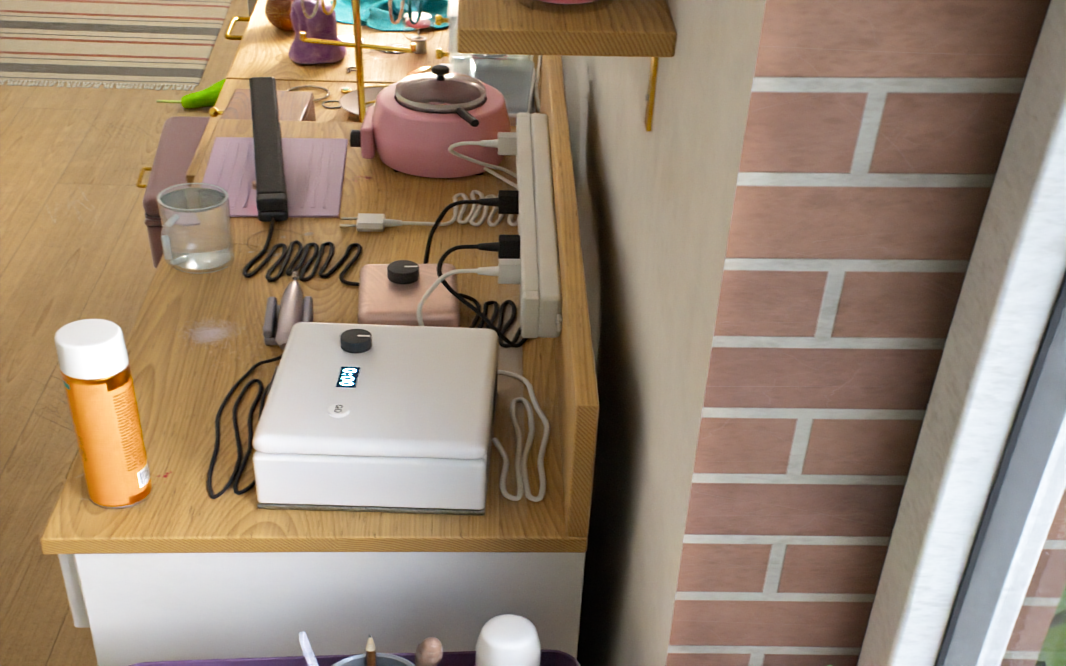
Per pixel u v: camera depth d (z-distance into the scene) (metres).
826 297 0.825
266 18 2.590
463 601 1.300
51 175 3.585
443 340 1.348
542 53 1.033
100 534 1.225
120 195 3.506
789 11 0.711
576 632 1.331
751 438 0.896
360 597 1.292
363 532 1.235
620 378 1.398
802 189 0.777
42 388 2.790
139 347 1.477
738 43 0.779
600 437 1.621
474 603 1.302
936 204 0.786
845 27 0.717
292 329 1.363
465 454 1.210
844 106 0.745
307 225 1.720
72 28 4.438
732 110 0.792
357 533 1.233
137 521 1.241
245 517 1.248
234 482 1.284
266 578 1.273
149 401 1.395
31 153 3.688
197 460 1.316
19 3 4.599
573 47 1.030
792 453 0.905
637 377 1.246
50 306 3.052
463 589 1.289
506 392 1.425
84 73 4.141
